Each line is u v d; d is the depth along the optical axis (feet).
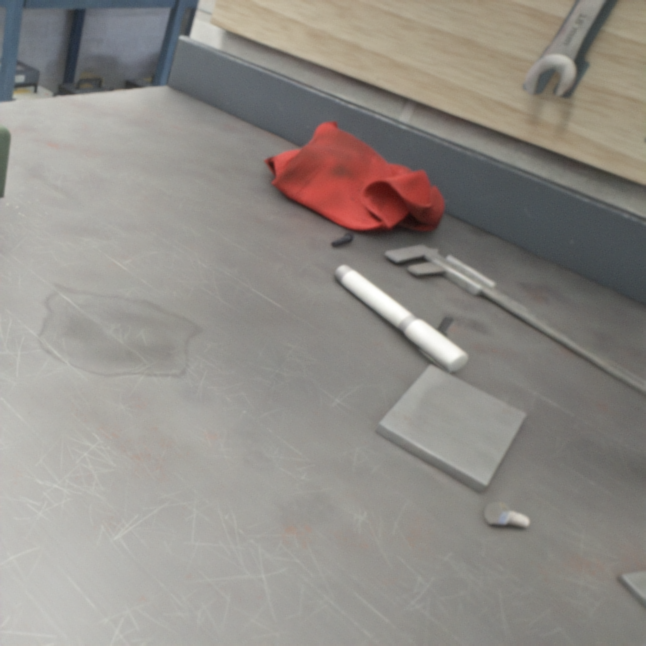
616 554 1.301
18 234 1.948
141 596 1.073
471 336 1.876
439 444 1.441
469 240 2.411
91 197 2.221
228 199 2.377
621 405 1.715
